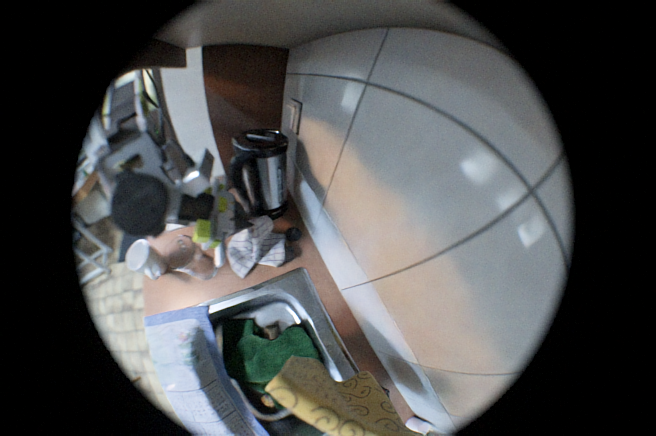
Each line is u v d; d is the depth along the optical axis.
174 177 0.261
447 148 0.082
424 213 0.117
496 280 0.060
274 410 0.174
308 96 0.231
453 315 0.096
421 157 0.104
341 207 0.246
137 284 0.566
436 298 0.116
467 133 0.063
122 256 0.582
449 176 0.088
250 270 0.321
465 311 0.084
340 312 0.312
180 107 0.703
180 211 0.137
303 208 0.441
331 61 0.145
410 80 0.081
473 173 0.069
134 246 0.162
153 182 0.069
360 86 0.128
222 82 0.227
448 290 0.103
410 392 0.151
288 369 0.129
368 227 0.196
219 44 0.136
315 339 0.303
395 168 0.133
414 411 0.125
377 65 0.097
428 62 0.058
